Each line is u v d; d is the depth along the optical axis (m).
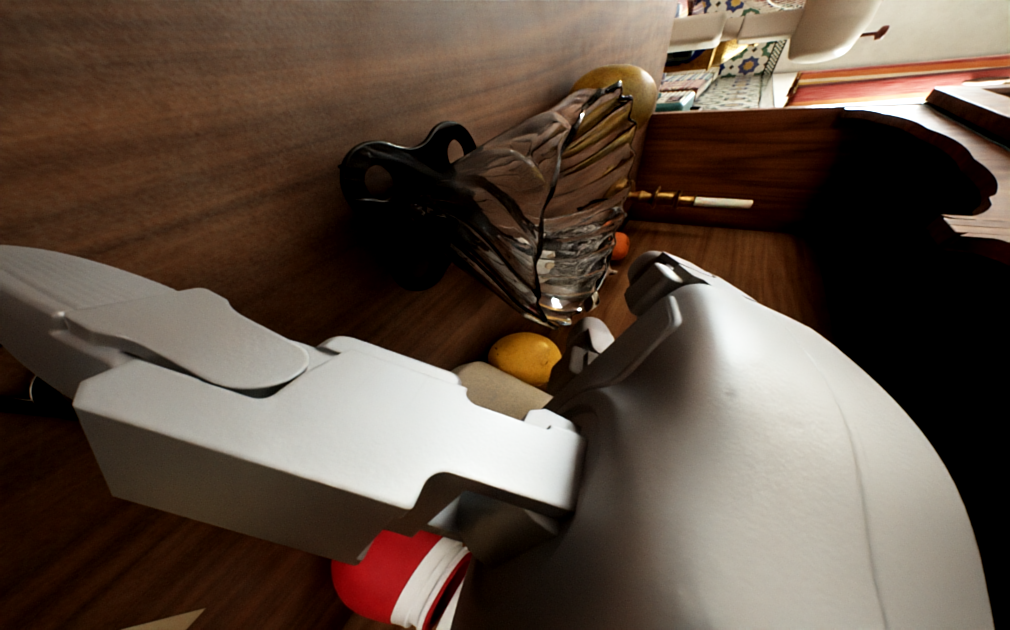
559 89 0.272
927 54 2.428
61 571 0.101
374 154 0.119
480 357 0.318
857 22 0.565
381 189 0.154
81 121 0.076
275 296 0.129
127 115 0.082
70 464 0.095
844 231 0.539
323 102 0.120
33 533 0.093
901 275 0.367
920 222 0.370
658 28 0.463
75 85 0.074
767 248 0.641
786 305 0.507
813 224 0.644
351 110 0.130
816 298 0.513
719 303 0.060
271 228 0.119
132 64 0.080
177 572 0.132
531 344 0.301
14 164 0.071
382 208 0.131
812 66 2.714
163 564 0.127
